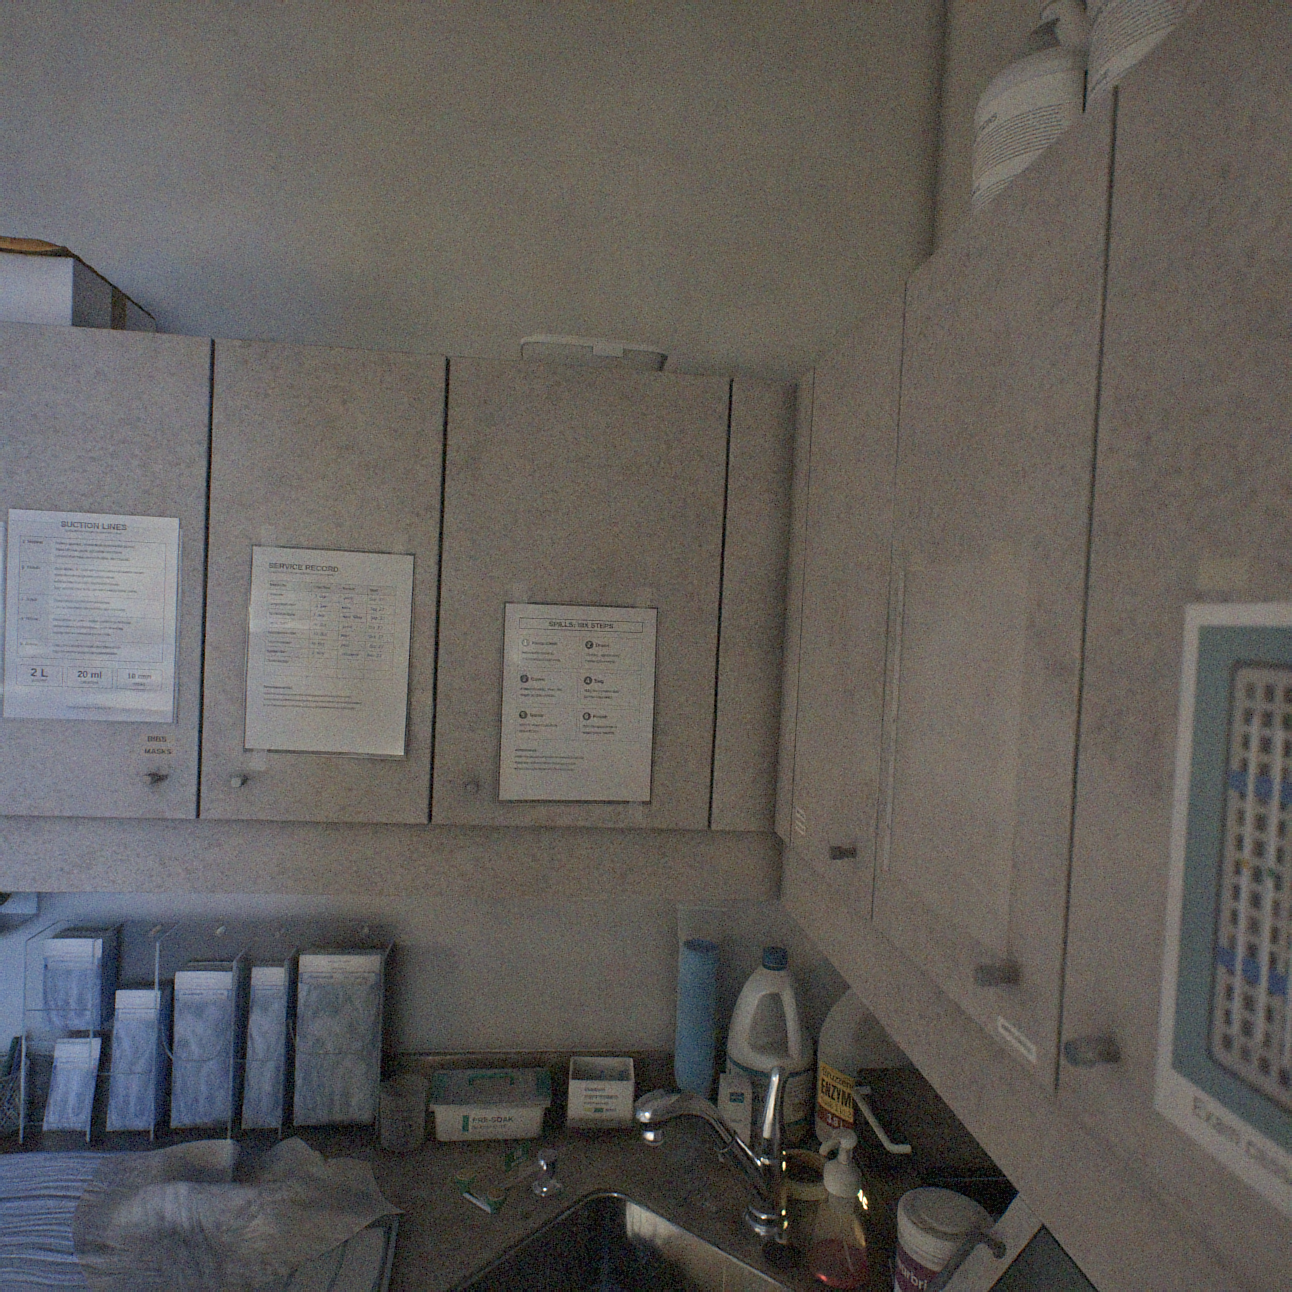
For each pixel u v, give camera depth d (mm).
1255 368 450
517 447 1273
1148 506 526
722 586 1315
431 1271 1203
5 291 1228
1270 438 439
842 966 1070
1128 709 536
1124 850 534
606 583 1293
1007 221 708
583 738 1295
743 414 1306
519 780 1285
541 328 1602
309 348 1238
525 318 1598
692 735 1314
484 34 1574
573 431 1281
